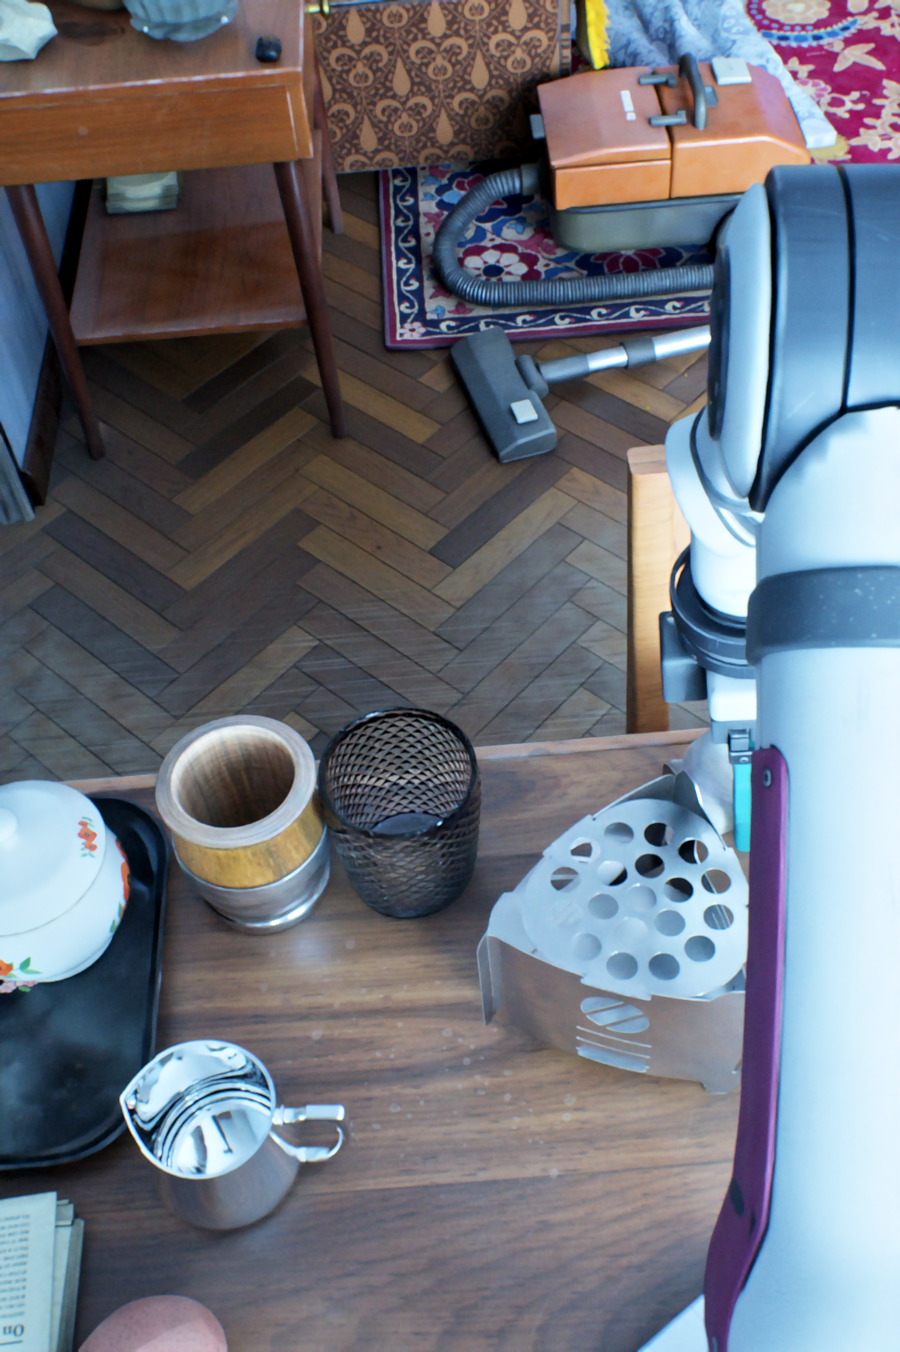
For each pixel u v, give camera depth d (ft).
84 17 5.834
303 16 5.753
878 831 0.871
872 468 0.883
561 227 7.477
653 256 7.743
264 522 6.687
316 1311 2.140
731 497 1.722
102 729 5.982
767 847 0.922
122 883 2.429
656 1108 2.301
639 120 7.234
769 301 0.893
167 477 6.919
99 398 7.318
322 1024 2.427
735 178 7.264
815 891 0.885
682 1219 2.190
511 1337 2.100
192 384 7.343
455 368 7.206
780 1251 0.874
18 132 5.656
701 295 7.507
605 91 7.424
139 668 6.178
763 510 0.987
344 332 7.530
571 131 7.262
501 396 6.933
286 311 6.596
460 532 6.567
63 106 5.583
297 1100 2.346
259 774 2.515
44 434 6.941
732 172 7.237
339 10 7.443
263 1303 2.151
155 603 6.409
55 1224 2.179
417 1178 2.254
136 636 6.293
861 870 0.872
